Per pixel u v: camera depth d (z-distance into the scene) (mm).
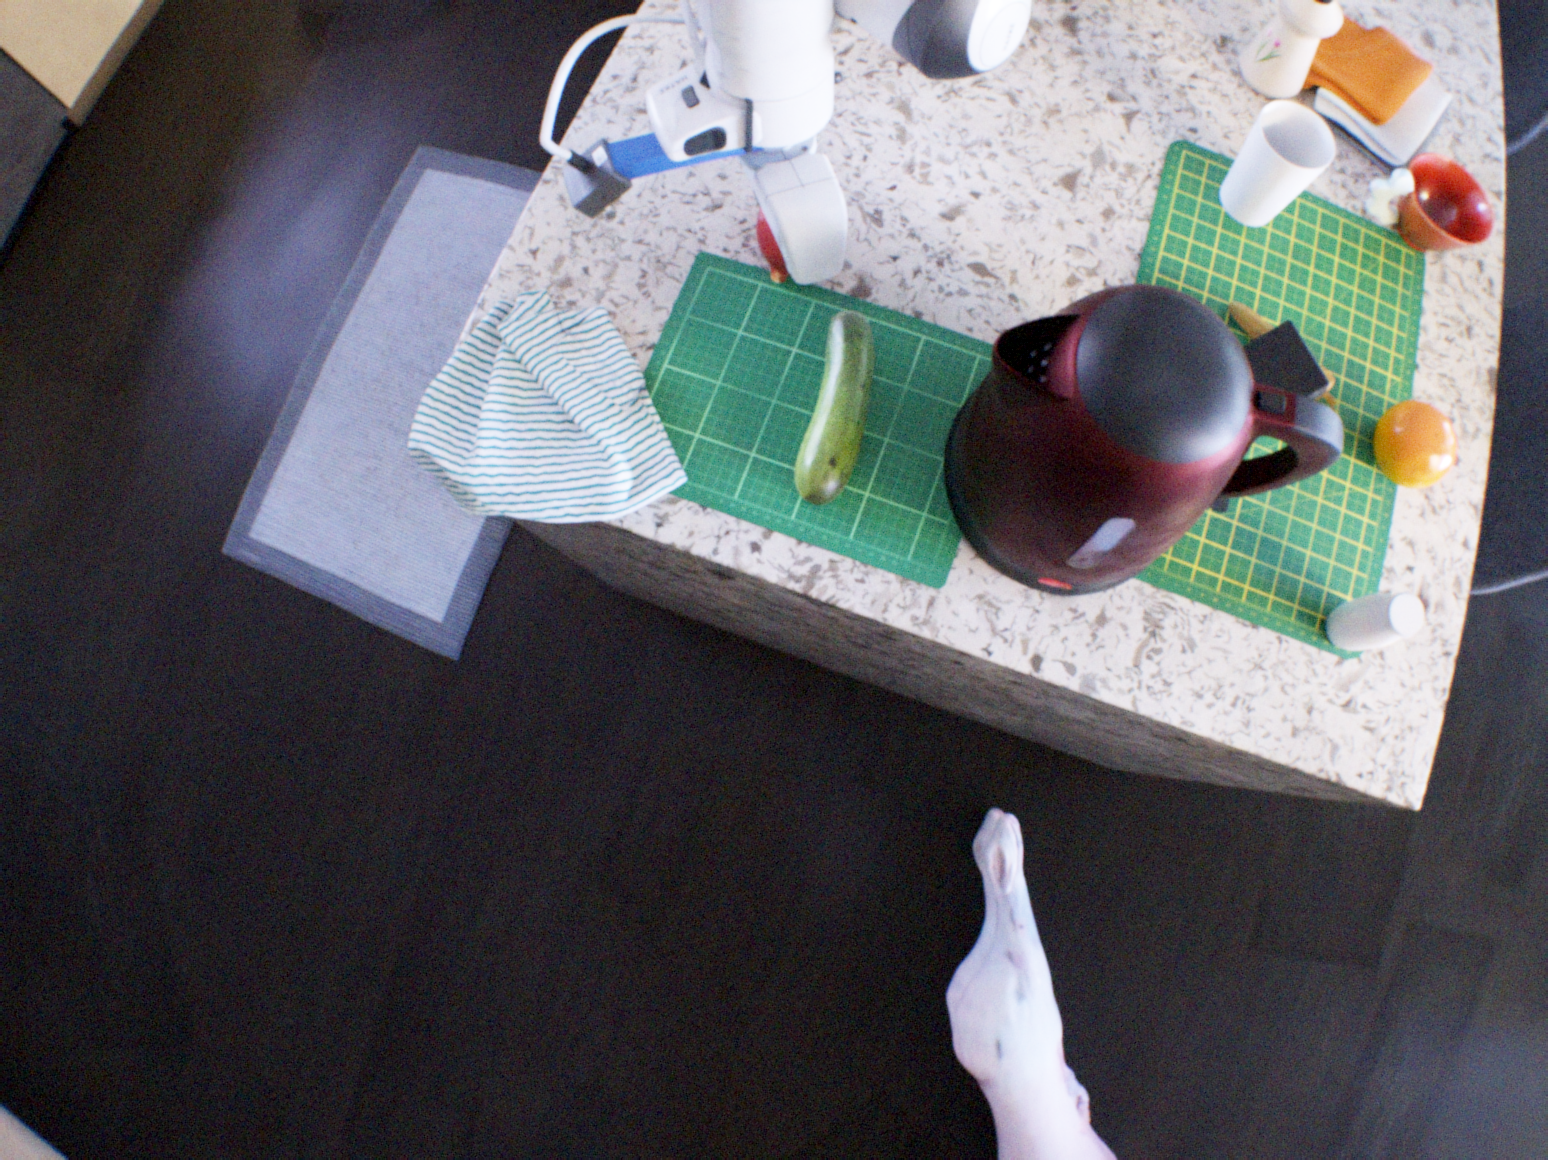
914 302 790
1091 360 520
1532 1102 1410
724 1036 1529
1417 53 835
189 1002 1553
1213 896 1541
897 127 823
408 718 1647
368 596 1687
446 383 780
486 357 788
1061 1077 1352
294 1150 1494
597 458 755
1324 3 687
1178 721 719
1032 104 825
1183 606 736
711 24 517
